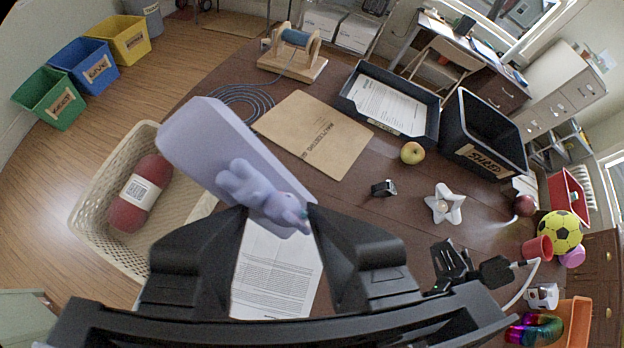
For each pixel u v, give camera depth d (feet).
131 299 2.777
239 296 1.313
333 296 0.329
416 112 2.371
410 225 1.819
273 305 1.341
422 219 1.870
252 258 1.436
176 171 1.520
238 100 1.903
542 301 1.612
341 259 0.365
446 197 1.685
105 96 4.036
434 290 0.975
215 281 0.295
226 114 0.352
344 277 0.336
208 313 0.208
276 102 1.994
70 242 2.729
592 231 4.284
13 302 1.253
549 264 2.117
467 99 2.194
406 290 0.215
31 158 2.883
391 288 0.218
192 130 0.329
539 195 2.517
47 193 2.836
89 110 3.785
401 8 5.113
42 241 2.473
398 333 0.194
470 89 5.478
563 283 2.076
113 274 2.837
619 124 3.815
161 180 1.289
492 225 2.063
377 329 0.176
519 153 2.055
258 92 1.997
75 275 2.543
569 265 1.983
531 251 1.895
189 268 0.199
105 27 3.785
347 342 0.179
